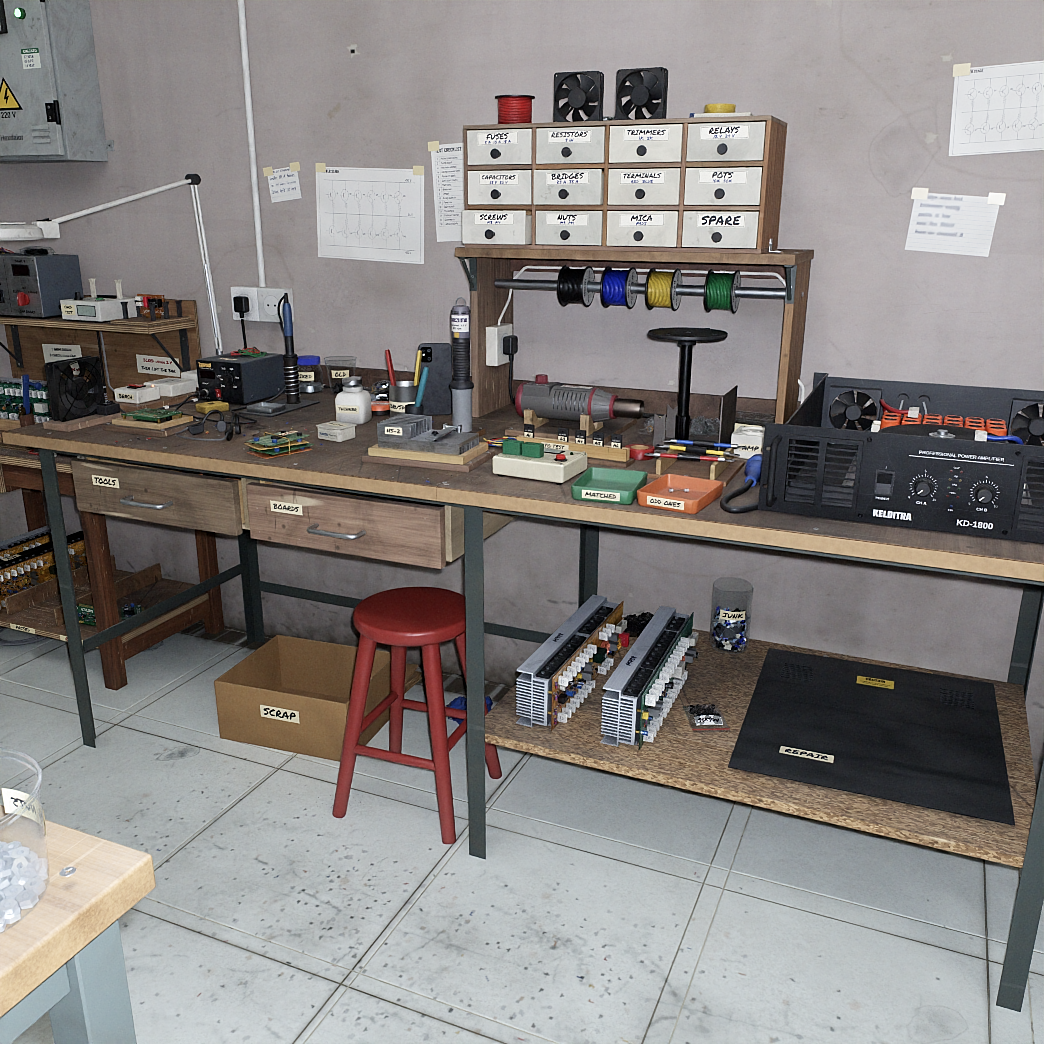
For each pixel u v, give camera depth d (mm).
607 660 2118
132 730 2422
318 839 2007
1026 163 1841
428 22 2228
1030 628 2026
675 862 1940
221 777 2224
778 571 2262
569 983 1636
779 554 2249
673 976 1652
